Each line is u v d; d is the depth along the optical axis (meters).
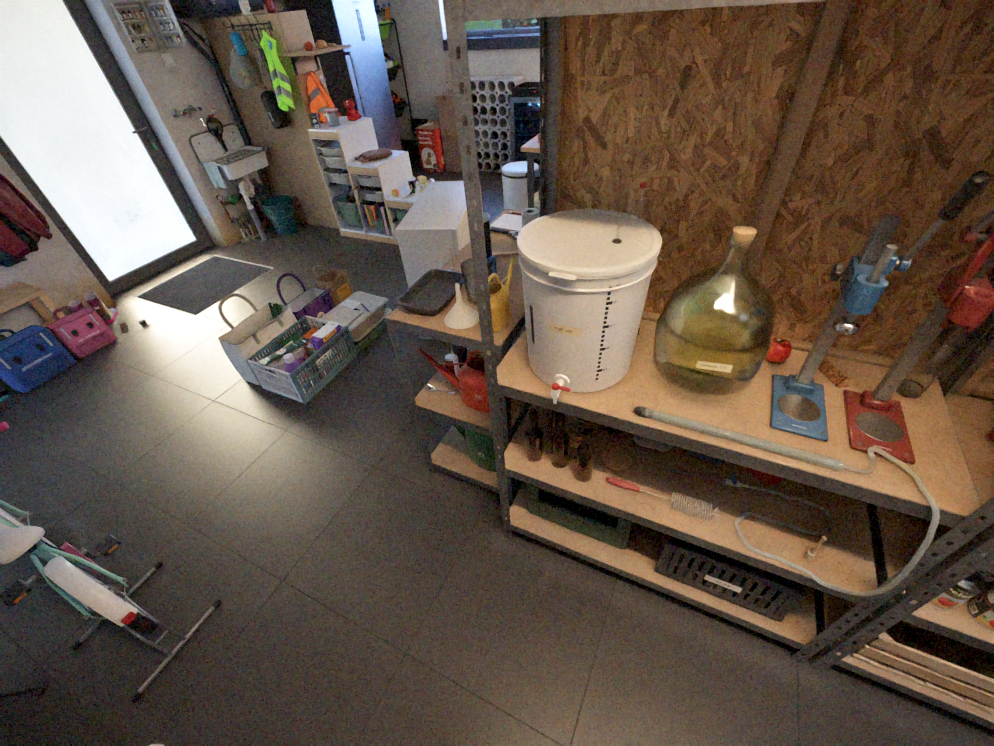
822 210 1.048
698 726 1.335
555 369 1.144
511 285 1.615
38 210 2.898
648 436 1.095
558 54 1.048
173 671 1.548
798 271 1.155
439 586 1.702
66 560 1.451
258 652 1.574
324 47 3.425
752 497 1.346
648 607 1.593
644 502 1.360
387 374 2.667
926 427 1.013
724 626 1.530
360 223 4.092
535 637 1.547
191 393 2.666
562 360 1.109
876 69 0.865
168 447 2.348
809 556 1.184
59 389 2.787
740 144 1.038
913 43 0.823
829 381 1.142
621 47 1.021
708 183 1.118
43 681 1.554
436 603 1.656
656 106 1.064
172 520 2.009
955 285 0.816
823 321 1.206
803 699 1.365
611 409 1.124
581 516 1.620
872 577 1.151
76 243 3.367
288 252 4.063
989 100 0.826
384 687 1.468
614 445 1.531
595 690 1.420
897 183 0.958
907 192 0.960
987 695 1.179
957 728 1.290
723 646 1.486
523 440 1.576
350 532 1.900
